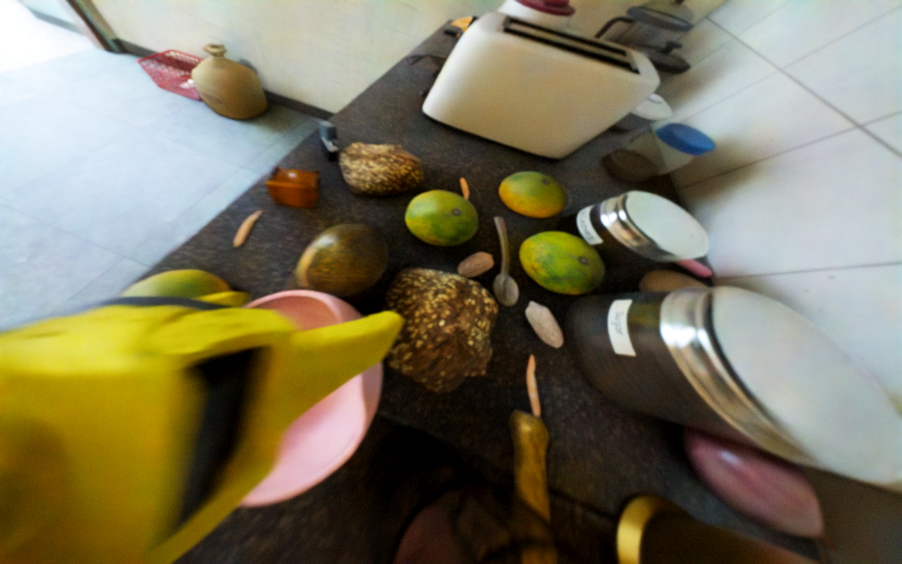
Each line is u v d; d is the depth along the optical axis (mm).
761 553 147
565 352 265
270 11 1101
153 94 1471
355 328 99
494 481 198
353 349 89
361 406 158
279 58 1300
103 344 57
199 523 55
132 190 1083
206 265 261
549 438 219
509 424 214
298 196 281
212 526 57
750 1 572
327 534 170
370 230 238
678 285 293
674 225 280
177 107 1437
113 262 902
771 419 151
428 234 284
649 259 278
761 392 159
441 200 290
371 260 215
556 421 228
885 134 295
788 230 320
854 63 354
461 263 298
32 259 868
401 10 920
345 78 1260
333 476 186
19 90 1327
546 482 188
